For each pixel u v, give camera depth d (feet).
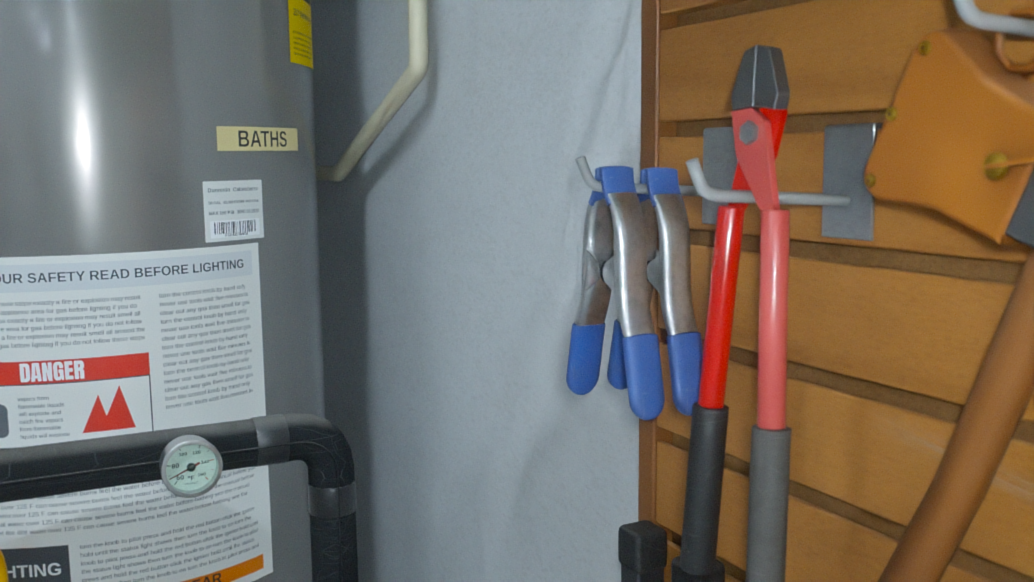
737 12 2.229
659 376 2.056
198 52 3.236
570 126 2.939
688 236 2.122
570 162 2.953
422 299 4.092
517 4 3.179
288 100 3.616
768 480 1.753
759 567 1.770
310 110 3.861
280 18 3.545
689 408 2.091
